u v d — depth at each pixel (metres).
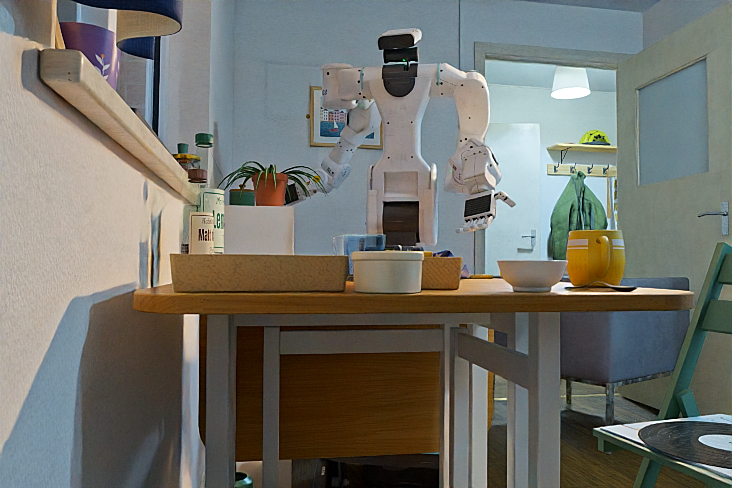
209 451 1.075
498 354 1.036
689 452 0.962
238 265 0.688
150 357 0.994
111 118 0.618
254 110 3.180
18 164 0.456
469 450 1.435
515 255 4.902
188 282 0.677
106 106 0.580
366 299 0.670
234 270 0.688
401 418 1.483
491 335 1.523
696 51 2.878
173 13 0.493
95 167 0.663
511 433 1.191
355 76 1.864
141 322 0.920
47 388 0.523
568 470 2.216
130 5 0.476
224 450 1.079
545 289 0.759
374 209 1.867
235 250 1.978
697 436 1.053
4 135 0.431
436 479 1.884
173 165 0.993
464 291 0.760
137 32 0.534
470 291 0.761
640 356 2.510
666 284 2.663
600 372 2.413
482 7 3.421
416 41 1.826
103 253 0.701
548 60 3.500
